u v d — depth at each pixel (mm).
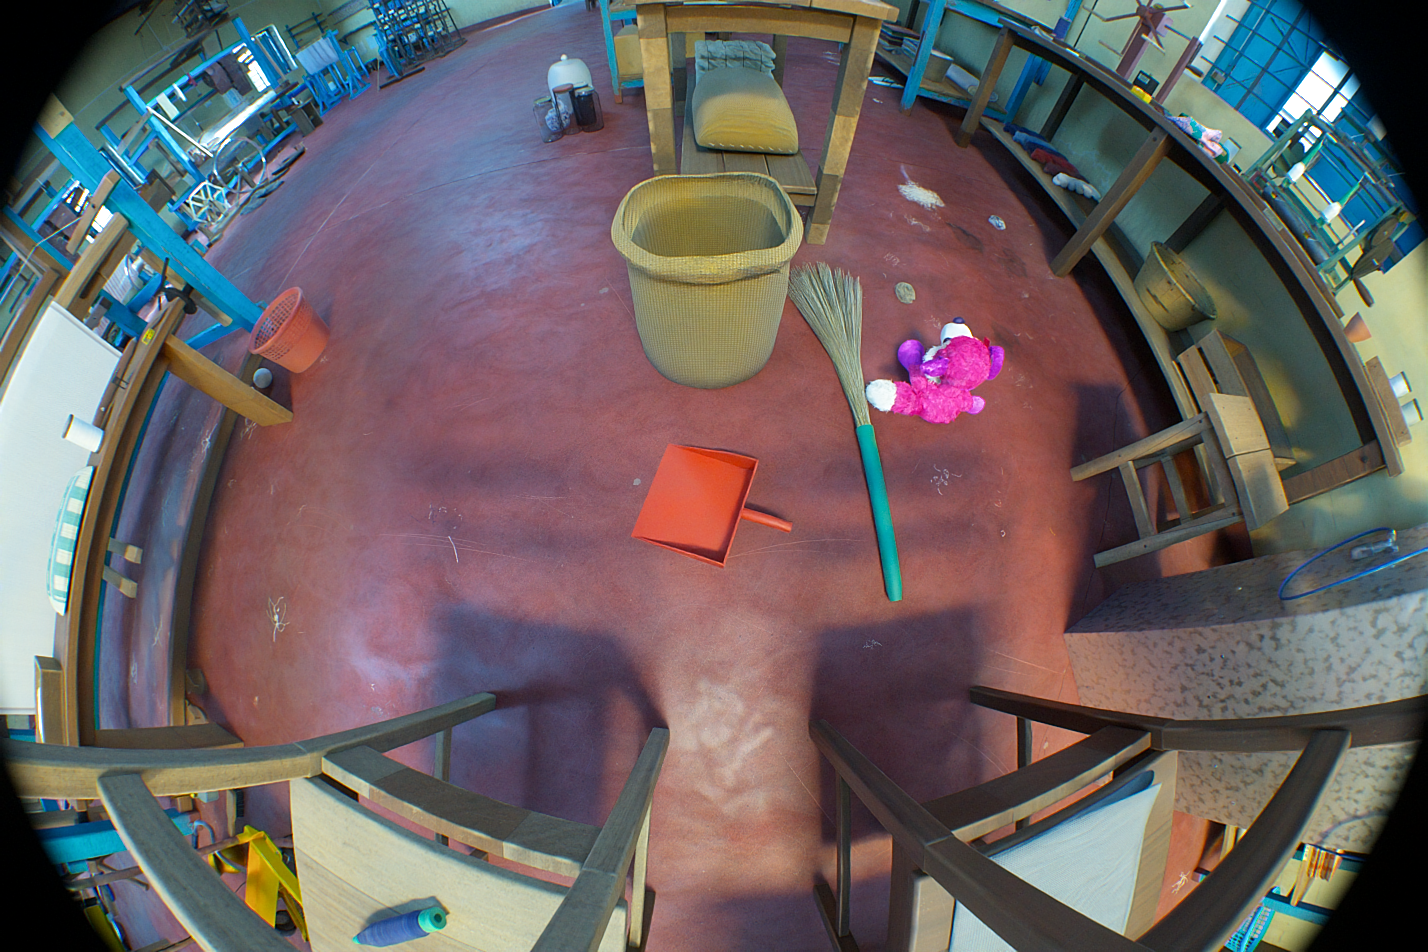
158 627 602
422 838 226
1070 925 80
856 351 900
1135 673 468
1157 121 435
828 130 739
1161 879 147
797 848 555
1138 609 539
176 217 1829
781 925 489
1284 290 383
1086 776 239
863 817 572
